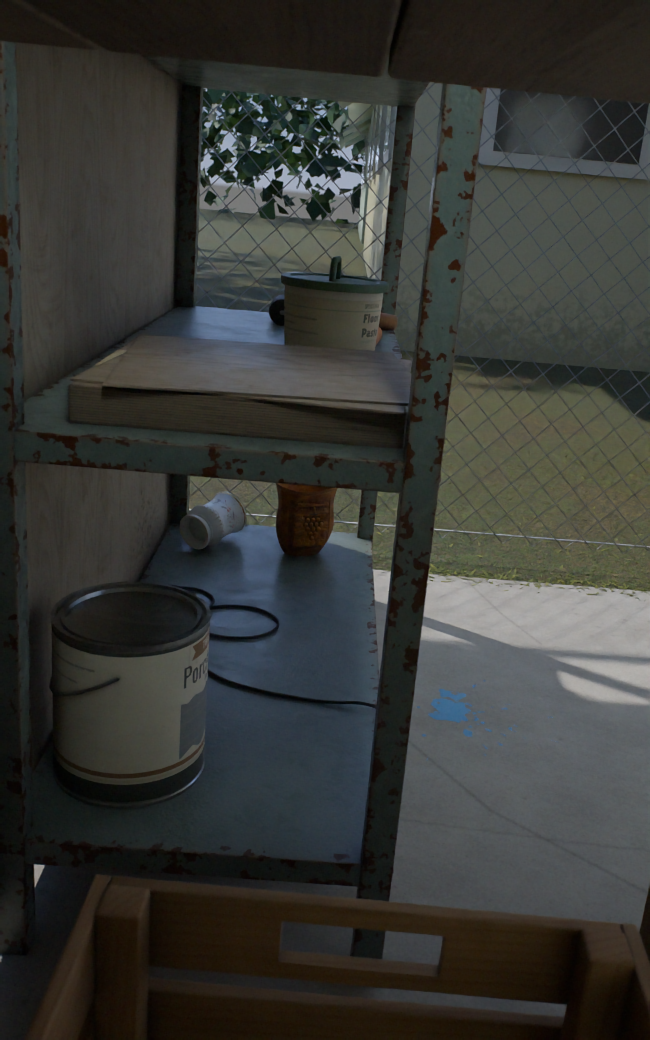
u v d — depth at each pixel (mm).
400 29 399
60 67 969
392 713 895
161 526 1790
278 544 1796
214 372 930
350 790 1070
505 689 1620
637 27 337
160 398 848
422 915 515
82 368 1097
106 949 498
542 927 515
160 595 1084
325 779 1086
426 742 1438
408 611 862
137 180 1356
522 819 1276
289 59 498
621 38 359
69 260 1056
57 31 474
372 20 369
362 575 1685
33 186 917
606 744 1478
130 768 990
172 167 1609
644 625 1931
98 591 1069
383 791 922
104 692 961
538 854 1209
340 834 995
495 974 526
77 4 393
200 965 530
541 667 1711
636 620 1952
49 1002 439
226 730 1166
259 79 1432
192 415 854
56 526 1090
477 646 1770
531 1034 538
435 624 1847
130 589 1088
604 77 460
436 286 772
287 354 1073
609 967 492
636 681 1691
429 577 2076
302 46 450
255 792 1051
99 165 1148
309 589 1605
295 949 1021
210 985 543
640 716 1572
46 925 1023
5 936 974
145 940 512
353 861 956
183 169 1654
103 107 1144
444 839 1221
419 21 362
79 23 443
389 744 906
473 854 1198
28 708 918
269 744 1145
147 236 1454
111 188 1214
